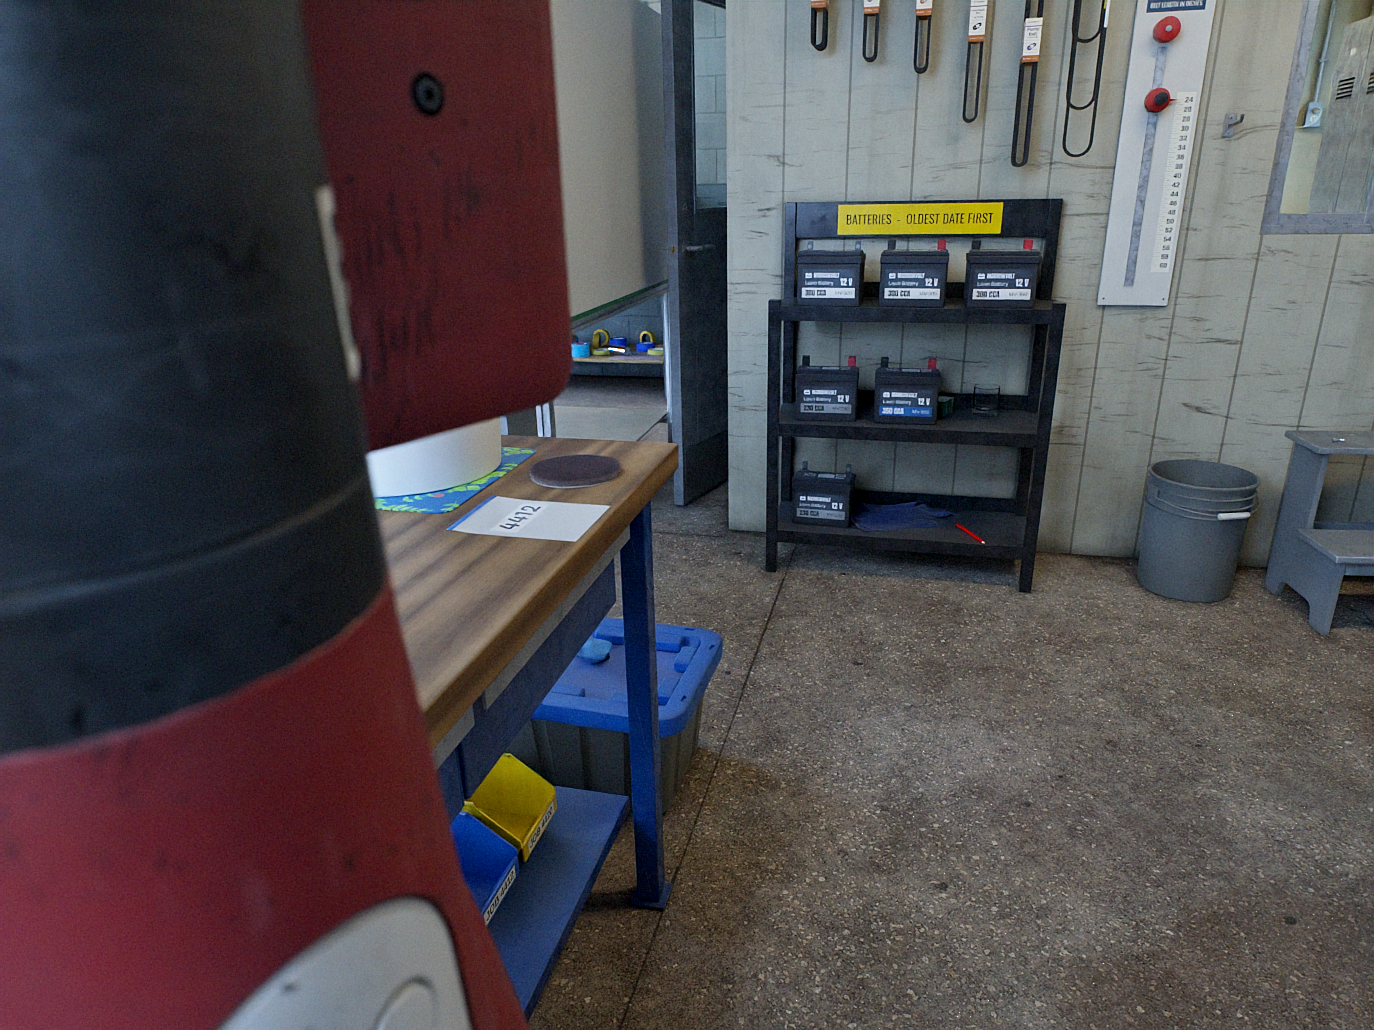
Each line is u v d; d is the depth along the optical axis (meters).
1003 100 2.676
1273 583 2.764
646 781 1.530
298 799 0.120
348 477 0.126
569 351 0.233
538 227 0.213
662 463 1.296
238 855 0.115
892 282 2.684
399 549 0.994
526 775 1.523
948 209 2.787
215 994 0.116
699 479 3.682
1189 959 1.484
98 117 0.088
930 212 2.803
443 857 0.156
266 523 0.111
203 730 0.109
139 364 0.095
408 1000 0.140
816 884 1.663
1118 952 1.501
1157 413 2.870
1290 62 2.474
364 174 0.171
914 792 1.907
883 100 2.755
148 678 0.103
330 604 0.122
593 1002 1.432
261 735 0.114
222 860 0.113
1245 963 1.474
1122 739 2.069
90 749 0.102
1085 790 1.900
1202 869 1.676
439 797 0.159
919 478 3.133
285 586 0.115
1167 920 1.563
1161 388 2.842
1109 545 3.051
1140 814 1.825
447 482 1.177
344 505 0.125
